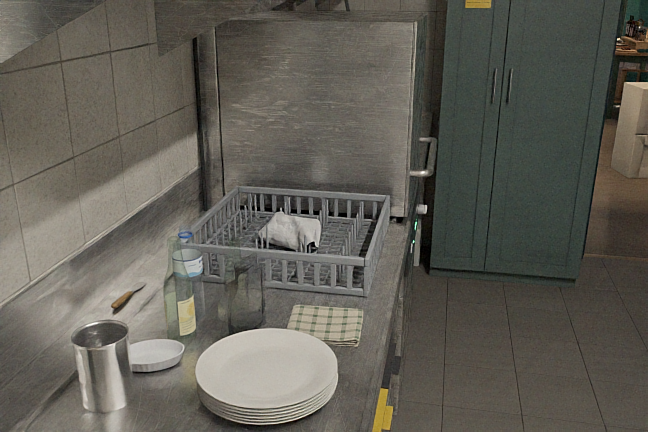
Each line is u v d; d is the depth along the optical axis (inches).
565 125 125.93
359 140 78.24
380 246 69.95
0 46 34.86
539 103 125.50
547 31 120.86
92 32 56.31
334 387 45.63
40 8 33.67
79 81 54.91
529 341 118.21
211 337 54.25
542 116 126.21
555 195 130.91
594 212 184.53
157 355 51.25
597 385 105.38
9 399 46.14
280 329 51.23
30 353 50.35
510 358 112.86
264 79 78.00
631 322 124.92
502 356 113.45
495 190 132.67
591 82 122.35
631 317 126.83
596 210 186.15
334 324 55.76
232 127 80.90
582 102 123.88
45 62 50.13
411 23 72.49
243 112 79.94
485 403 100.80
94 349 42.90
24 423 43.03
